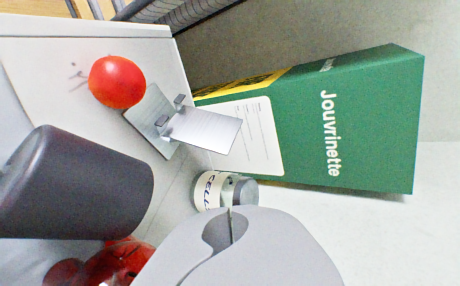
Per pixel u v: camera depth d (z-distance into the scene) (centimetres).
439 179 38.8
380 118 30.9
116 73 18.5
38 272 16.9
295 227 8.0
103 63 18.5
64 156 12.7
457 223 29.9
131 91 19.6
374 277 26.1
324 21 52.9
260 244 7.0
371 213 35.5
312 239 7.0
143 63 26.2
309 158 40.4
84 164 13.6
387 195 38.4
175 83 30.9
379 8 46.4
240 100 42.7
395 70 27.5
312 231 35.1
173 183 29.8
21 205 10.9
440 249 27.2
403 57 27.8
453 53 43.2
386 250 28.9
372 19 47.8
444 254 26.5
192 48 78.7
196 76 83.3
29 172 11.1
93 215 13.9
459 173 39.0
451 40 42.6
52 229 12.6
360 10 48.3
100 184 14.1
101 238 15.8
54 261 17.8
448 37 42.6
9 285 15.5
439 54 44.3
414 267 26.0
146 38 26.8
